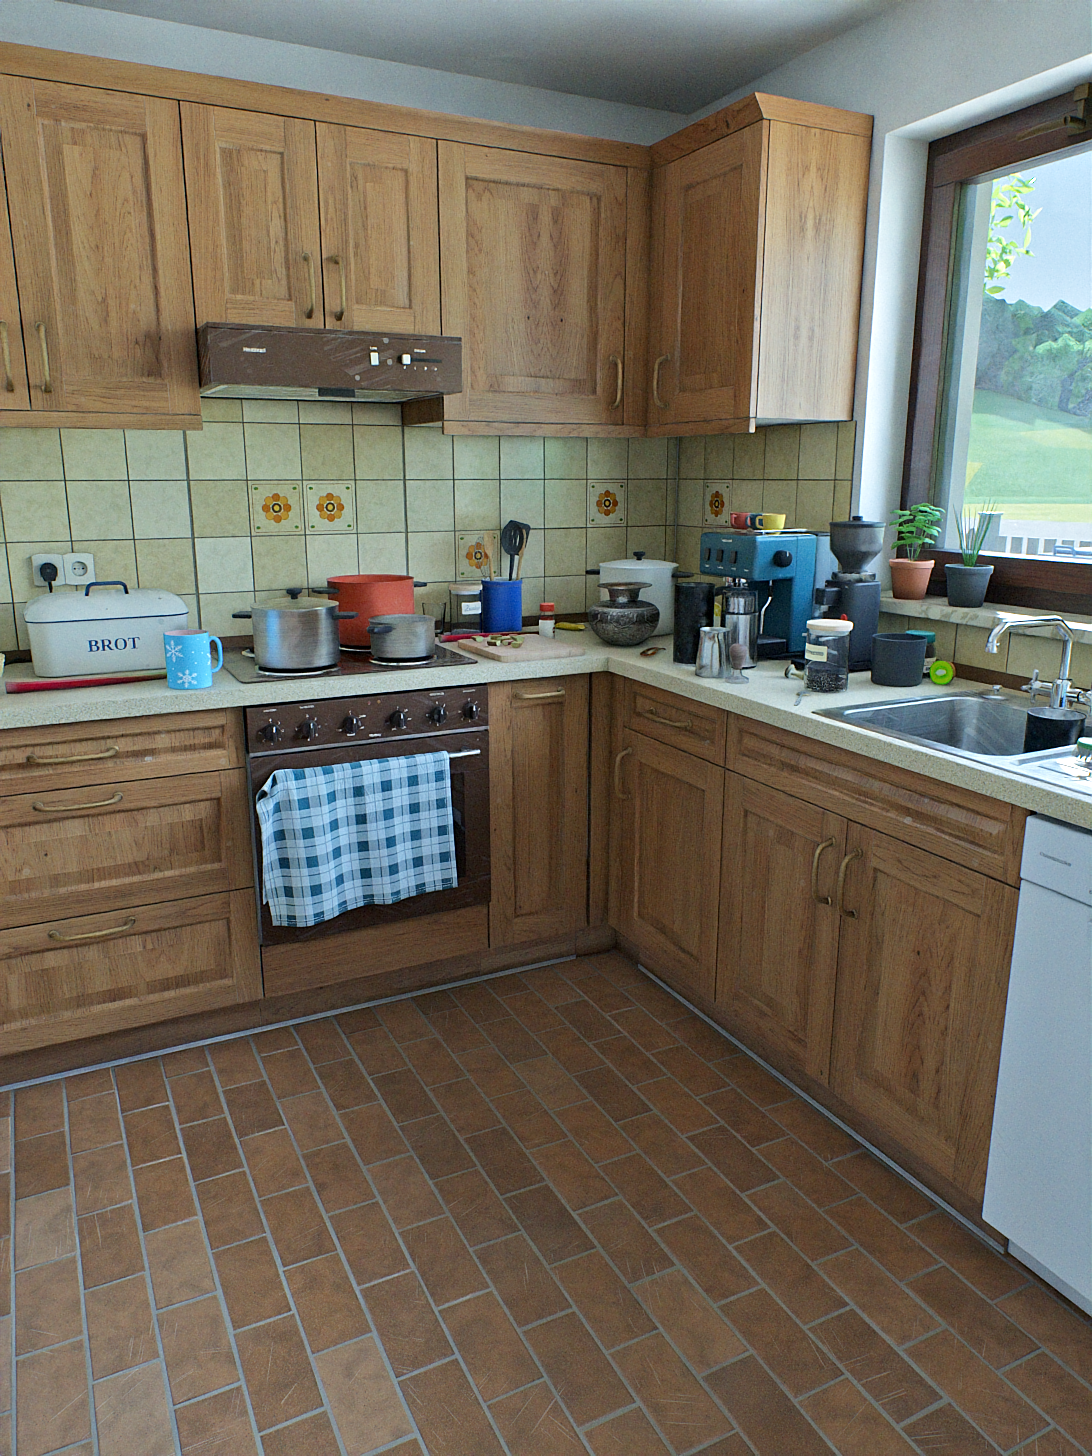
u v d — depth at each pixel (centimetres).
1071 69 209.4
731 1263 184.7
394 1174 208.1
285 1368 163.0
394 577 293.8
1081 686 217.3
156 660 253.5
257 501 282.9
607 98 302.2
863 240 257.5
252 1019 259.8
